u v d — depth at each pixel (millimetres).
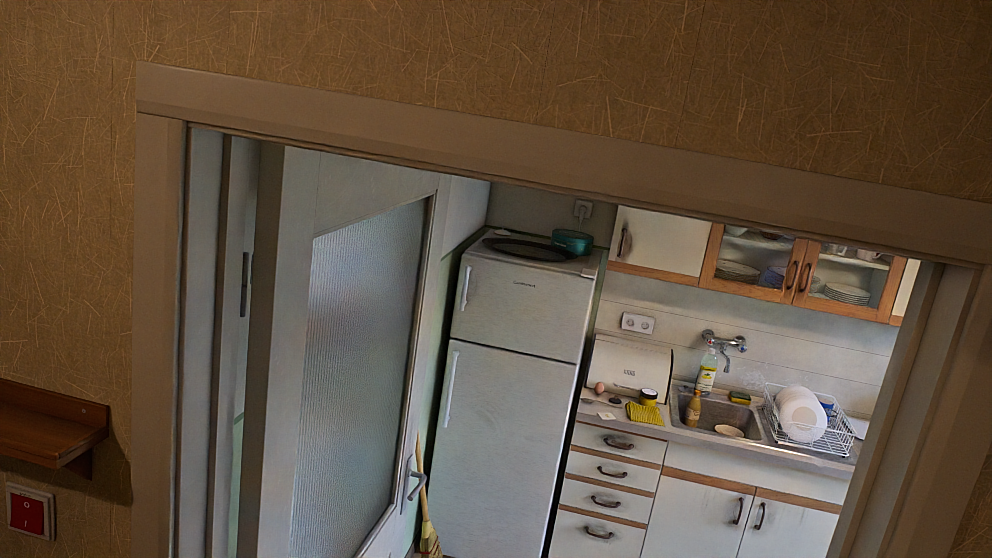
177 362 966
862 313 3035
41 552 1100
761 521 3028
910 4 708
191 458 1034
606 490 3176
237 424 1390
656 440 3077
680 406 3447
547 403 3034
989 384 768
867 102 737
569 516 3241
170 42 861
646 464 3111
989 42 703
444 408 3067
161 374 962
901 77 726
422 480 2042
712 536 3136
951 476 799
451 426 3143
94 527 1067
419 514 3377
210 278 992
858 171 755
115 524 1058
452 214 2834
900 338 912
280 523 1280
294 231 1108
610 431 3106
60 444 958
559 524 3260
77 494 1058
